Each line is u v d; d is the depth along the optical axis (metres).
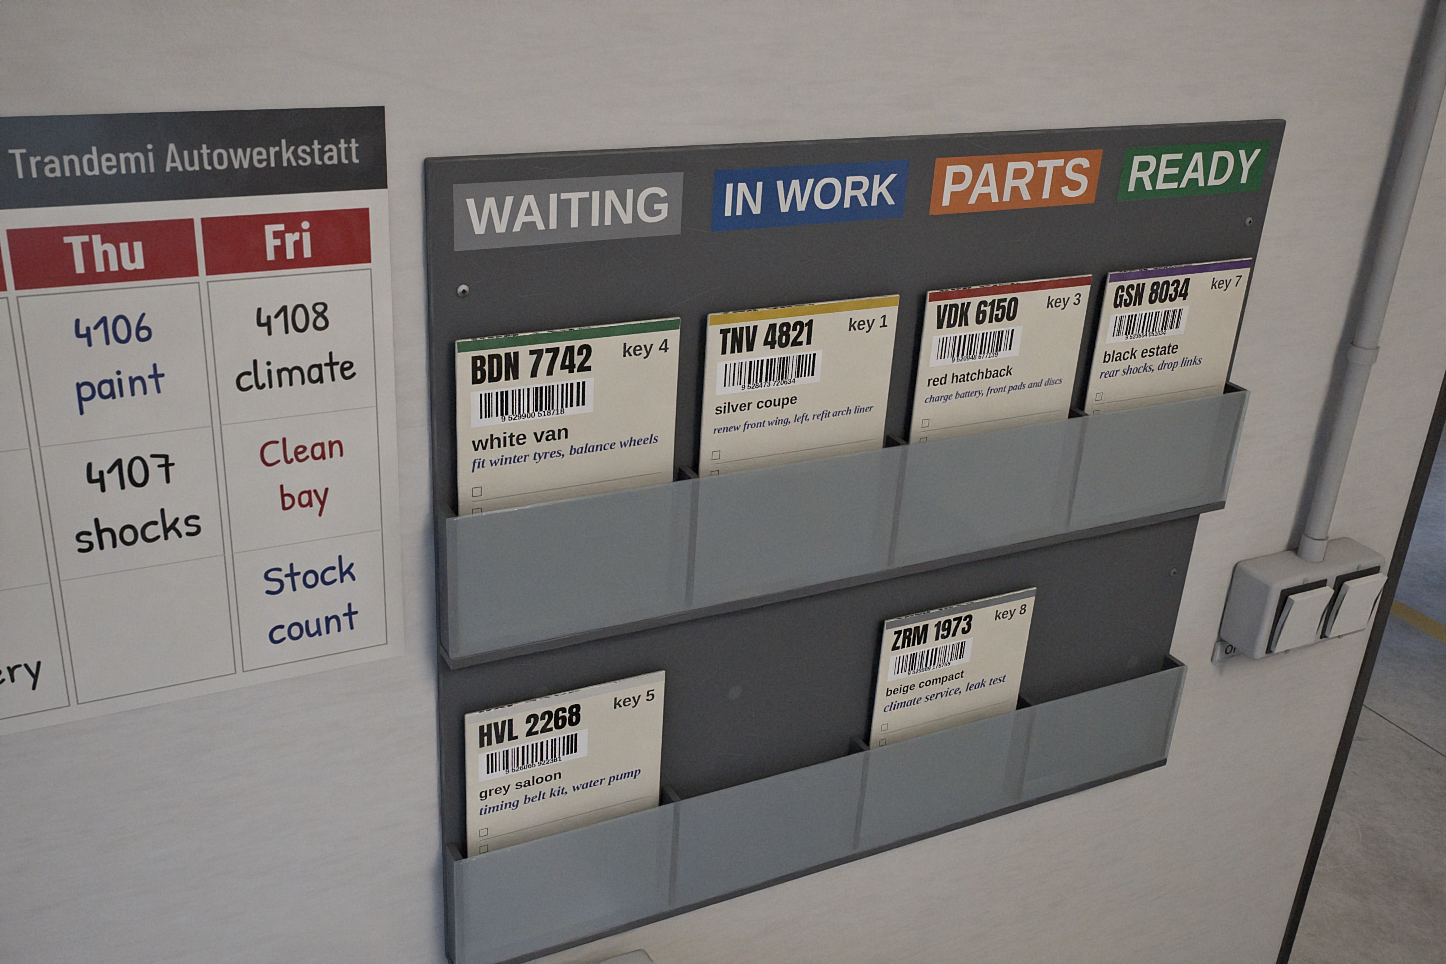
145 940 0.954
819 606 1.105
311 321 0.837
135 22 0.735
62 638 0.843
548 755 1.027
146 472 0.827
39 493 0.804
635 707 1.047
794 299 0.981
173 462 0.832
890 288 1.015
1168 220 1.114
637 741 1.061
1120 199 1.082
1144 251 1.115
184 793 0.924
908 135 0.981
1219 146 1.108
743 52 0.899
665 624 1.011
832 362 1.006
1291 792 1.544
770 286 0.968
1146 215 1.101
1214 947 1.598
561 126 0.863
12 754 0.859
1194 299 1.149
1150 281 1.118
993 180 1.019
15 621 0.826
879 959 1.327
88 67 0.733
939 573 1.151
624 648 1.033
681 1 0.867
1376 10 1.139
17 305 0.760
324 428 0.867
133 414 0.811
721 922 1.207
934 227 1.012
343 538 0.902
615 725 1.045
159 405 0.816
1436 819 3.061
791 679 1.122
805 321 0.981
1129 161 1.071
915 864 1.296
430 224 0.841
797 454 1.024
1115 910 1.476
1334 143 1.177
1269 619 1.314
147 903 0.943
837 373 1.012
